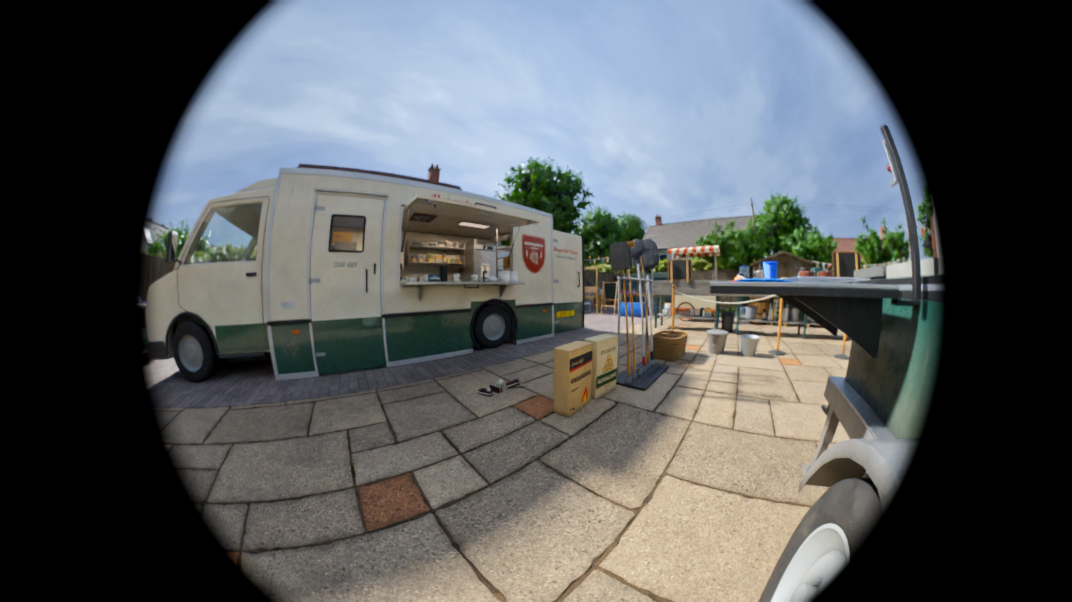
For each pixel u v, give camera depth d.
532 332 4.063
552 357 3.081
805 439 0.715
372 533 0.481
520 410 1.668
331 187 1.834
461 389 2.006
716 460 0.869
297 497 0.472
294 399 1.256
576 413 1.600
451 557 0.477
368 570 0.321
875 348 0.230
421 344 2.733
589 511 0.724
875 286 0.211
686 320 5.789
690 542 0.466
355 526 0.480
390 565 0.375
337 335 2.007
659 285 4.881
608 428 1.369
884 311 0.246
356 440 1.034
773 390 1.404
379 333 2.360
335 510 0.512
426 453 1.067
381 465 0.887
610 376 1.913
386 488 0.743
